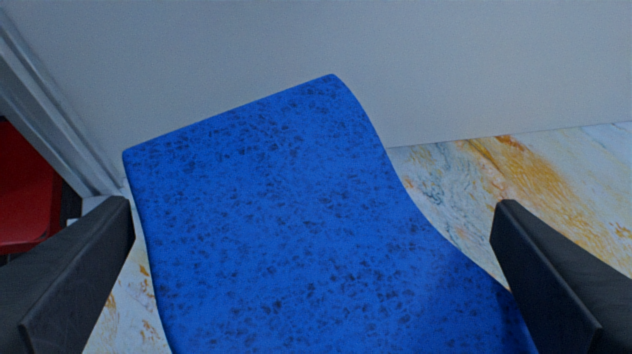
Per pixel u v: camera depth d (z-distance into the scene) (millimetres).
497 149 726
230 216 120
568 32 547
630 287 89
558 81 630
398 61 551
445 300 116
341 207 126
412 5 479
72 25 443
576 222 681
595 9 520
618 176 712
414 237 124
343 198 127
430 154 720
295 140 135
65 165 569
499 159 719
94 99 536
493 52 560
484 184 702
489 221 678
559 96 662
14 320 80
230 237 117
